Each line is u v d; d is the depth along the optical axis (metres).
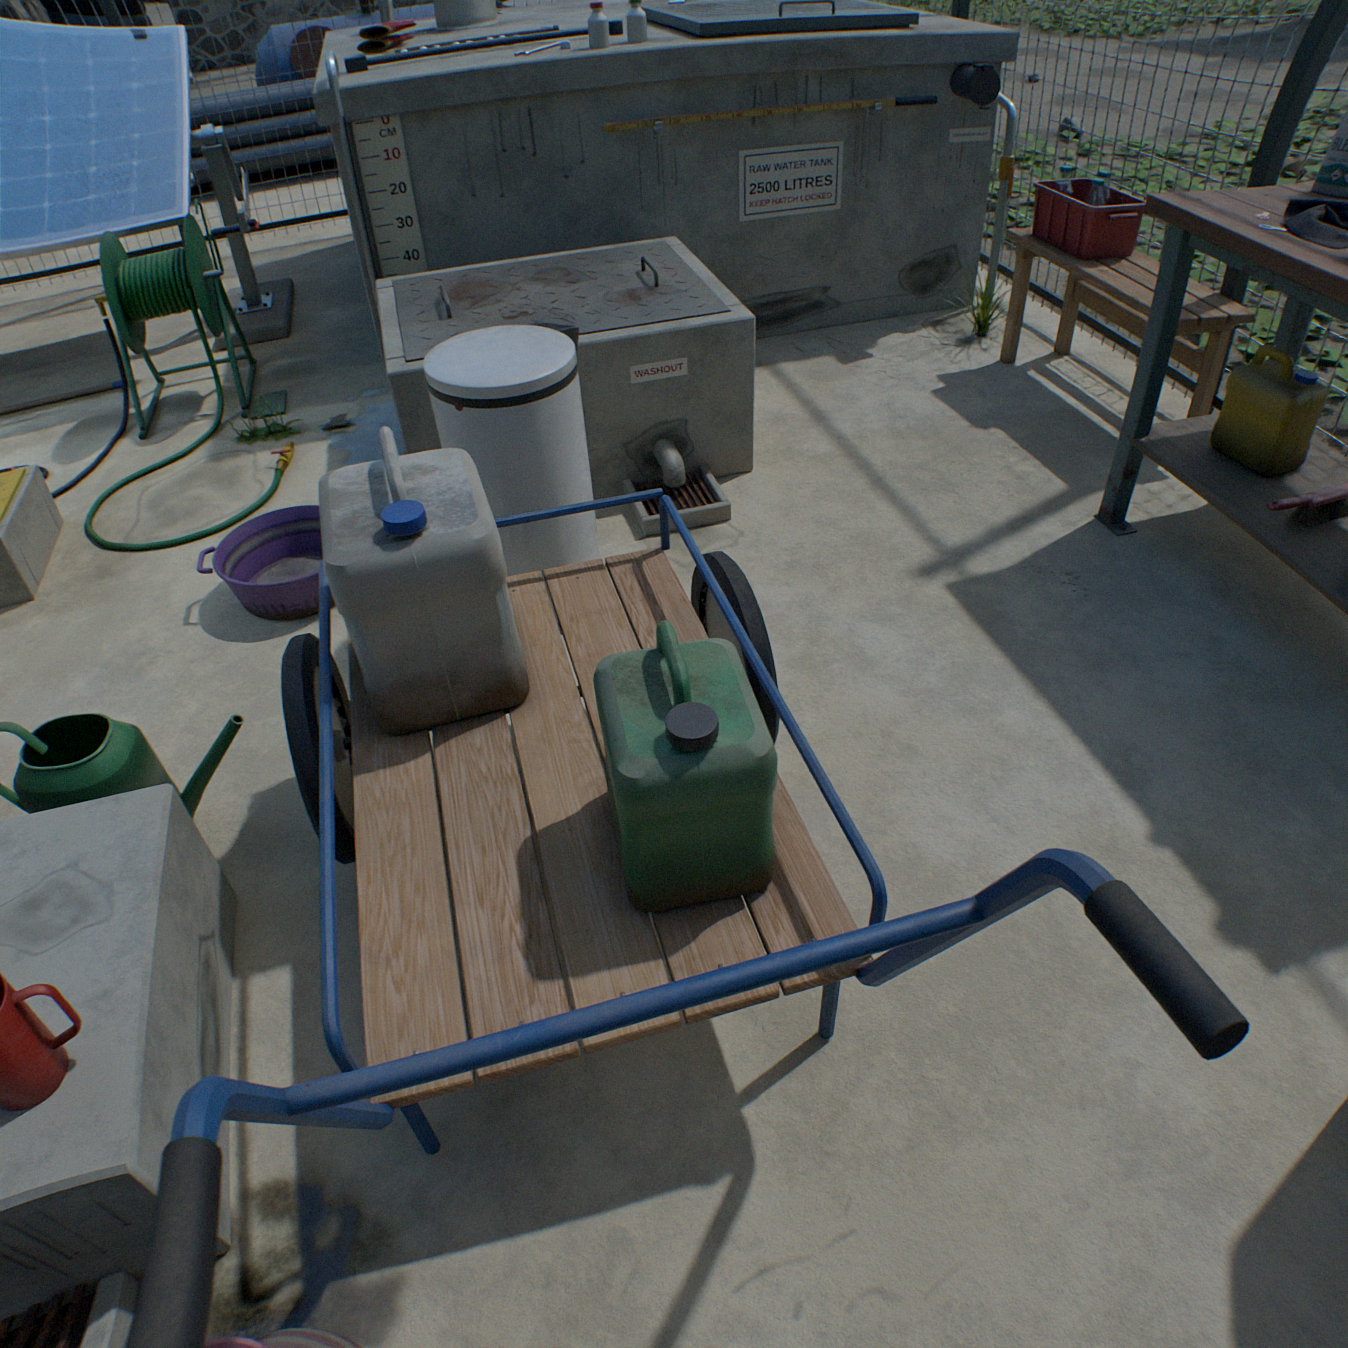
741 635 1.399
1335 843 1.591
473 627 1.366
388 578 1.270
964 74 2.881
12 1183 0.973
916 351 3.215
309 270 4.235
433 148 2.689
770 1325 1.102
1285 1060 1.305
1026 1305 1.096
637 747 1.047
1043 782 1.740
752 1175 1.246
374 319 2.954
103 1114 1.028
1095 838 1.638
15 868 1.308
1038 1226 1.168
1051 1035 1.371
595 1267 1.165
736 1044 1.388
